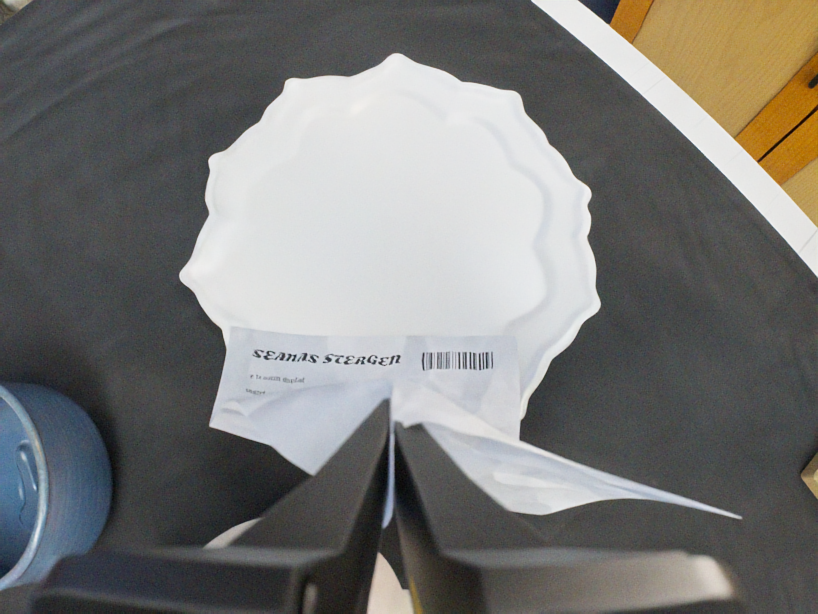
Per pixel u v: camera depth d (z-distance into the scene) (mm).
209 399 274
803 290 283
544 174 289
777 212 299
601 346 278
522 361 262
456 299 277
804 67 625
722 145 311
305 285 281
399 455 102
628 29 862
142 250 296
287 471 265
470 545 70
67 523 212
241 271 283
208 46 332
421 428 107
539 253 281
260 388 254
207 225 280
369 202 292
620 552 56
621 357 276
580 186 282
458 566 58
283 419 136
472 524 75
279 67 326
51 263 296
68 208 305
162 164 310
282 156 299
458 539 71
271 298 279
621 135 309
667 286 285
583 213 277
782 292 283
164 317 286
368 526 89
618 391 272
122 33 339
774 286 284
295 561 52
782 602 240
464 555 62
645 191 300
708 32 733
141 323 285
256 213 292
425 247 285
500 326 273
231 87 323
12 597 247
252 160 296
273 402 143
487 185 293
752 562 246
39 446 202
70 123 321
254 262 285
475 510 78
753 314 280
